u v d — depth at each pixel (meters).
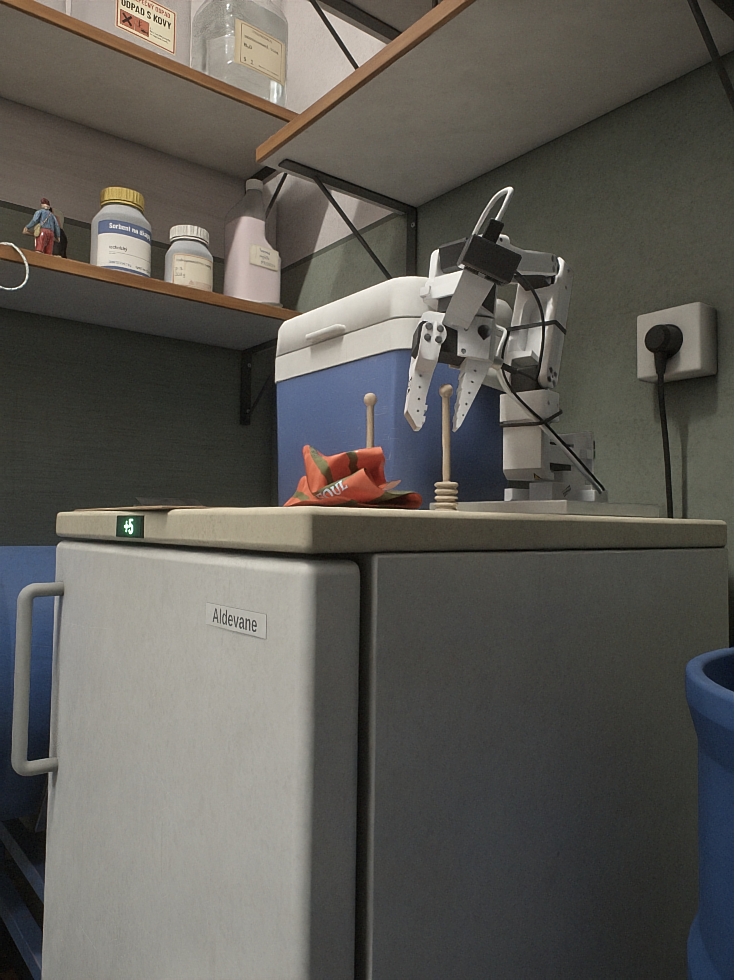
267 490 1.634
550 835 0.594
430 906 0.511
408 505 0.571
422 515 0.518
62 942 0.797
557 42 0.843
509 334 0.780
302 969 0.447
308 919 0.449
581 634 0.627
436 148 1.083
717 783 0.465
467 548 0.546
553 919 0.593
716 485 0.850
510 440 0.743
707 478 0.859
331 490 0.552
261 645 0.492
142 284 1.190
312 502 0.549
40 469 1.339
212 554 0.564
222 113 1.355
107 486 1.414
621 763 0.659
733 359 0.840
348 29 1.475
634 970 0.662
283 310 1.356
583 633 0.629
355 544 0.479
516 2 0.780
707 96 0.878
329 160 1.123
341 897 0.464
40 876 0.971
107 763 0.711
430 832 0.513
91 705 0.755
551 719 0.599
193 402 1.530
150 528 0.651
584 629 0.630
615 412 0.959
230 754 0.519
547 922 0.588
